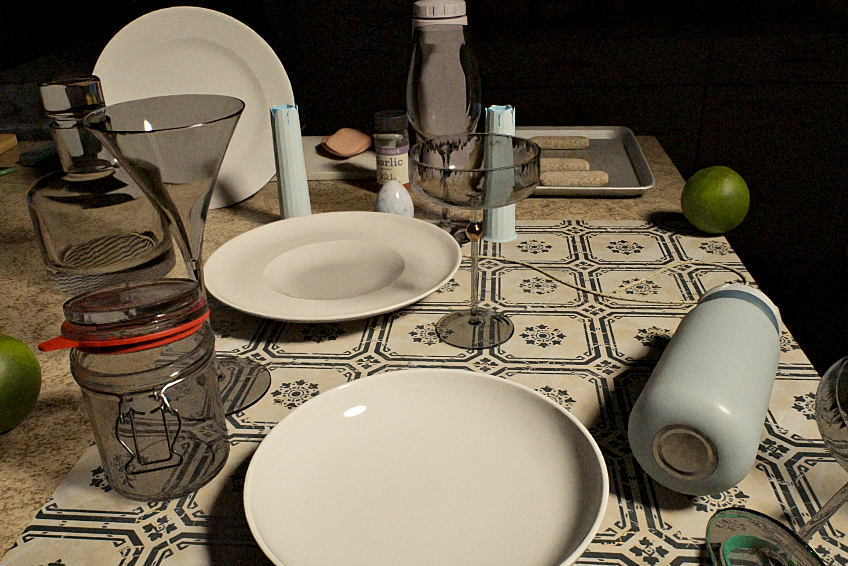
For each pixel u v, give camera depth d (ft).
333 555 1.368
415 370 1.742
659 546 1.411
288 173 2.788
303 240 2.631
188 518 1.524
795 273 9.097
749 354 1.562
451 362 2.019
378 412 1.711
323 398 1.666
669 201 3.067
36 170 3.802
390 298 2.205
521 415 1.654
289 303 2.200
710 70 7.854
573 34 7.809
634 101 8.072
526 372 1.962
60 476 1.660
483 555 1.364
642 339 2.090
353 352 2.085
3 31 10.707
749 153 8.223
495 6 7.860
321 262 2.562
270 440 1.537
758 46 7.704
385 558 1.369
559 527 1.391
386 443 1.656
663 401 1.415
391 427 1.692
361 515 1.472
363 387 1.716
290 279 2.452
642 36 7.751
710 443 1.379
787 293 8.708
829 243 8.567
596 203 3.078
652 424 1.426
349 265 2.543
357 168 3.499
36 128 5.114
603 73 7.975
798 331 7.930
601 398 1.845
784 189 8.361
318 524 1.440
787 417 1.750
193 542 1.464
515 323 2.198
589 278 2.449
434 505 1.491
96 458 1.708
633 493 1.542
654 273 2.443
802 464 1.602
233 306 2.112
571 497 1.445
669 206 3.016
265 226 2.664
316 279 2.453
